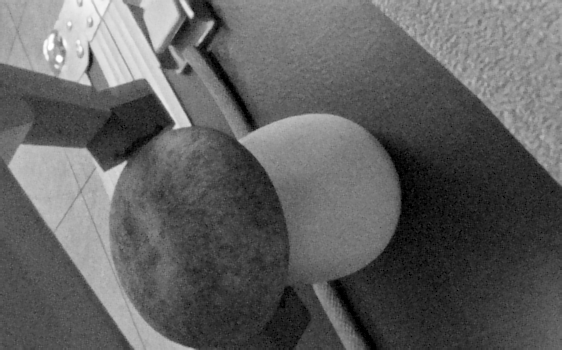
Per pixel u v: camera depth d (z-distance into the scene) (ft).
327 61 0.481
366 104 0.452
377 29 0.436
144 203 0.275
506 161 0.364
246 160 0.258
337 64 0.473
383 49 0.434
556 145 0.311
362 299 0.475
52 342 0.176
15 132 0.245
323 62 0.485
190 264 0.248
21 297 0.177
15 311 0.173
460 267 0.398
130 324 4.994
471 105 0.380
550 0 0.297
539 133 0.318
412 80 0.416
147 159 0.283
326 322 0.512
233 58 0.585
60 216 6.161
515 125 0.328
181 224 0.250
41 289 0.183
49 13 5.846
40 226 0.199
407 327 0.440
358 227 0.326
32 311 0.177
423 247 0.422
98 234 5.371
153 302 0.277
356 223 0.324
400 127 0.428
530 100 0.320
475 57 0.344
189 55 0.597
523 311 0.365
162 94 0.700
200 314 0.253
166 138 0.287
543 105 0.315
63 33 0.930
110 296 5.286
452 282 0.405
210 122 0.629
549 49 0.309
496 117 0.367
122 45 0.772
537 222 0.352
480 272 0.386
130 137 0.295
